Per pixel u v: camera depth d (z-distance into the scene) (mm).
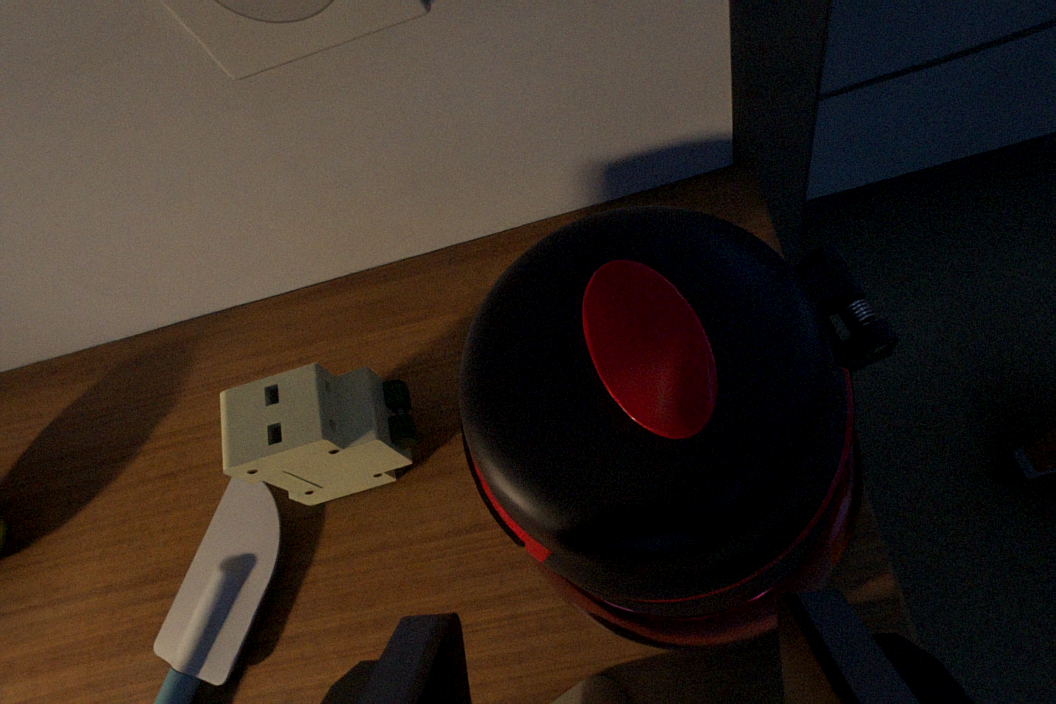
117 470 426
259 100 303
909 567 996
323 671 349
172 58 278
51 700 383
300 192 360
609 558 91
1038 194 1134
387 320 414
